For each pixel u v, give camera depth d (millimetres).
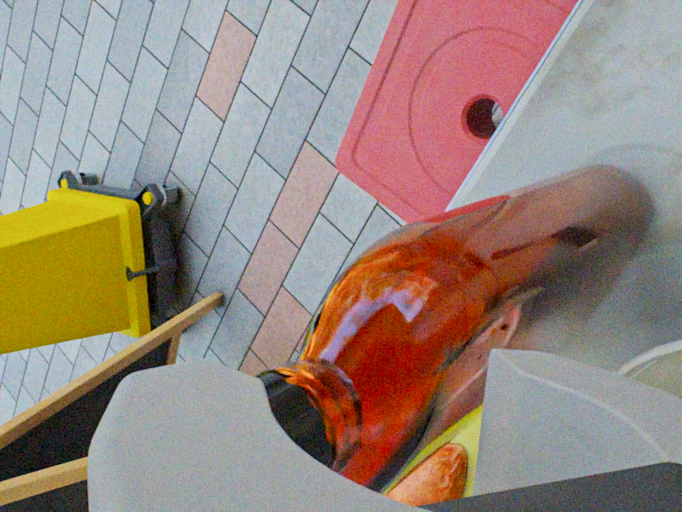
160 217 1667
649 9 282
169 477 81
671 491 81
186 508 75
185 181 1609
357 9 1233
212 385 116
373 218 1314
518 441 129
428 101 682
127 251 1548
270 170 1443
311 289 1450
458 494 348
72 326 1497
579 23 300
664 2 279
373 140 730
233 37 1422
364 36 1237
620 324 318
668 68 283
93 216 1521
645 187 299
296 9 1312
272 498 78
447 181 691
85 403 1299
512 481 132
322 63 1304
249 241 1527
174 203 1650
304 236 1428
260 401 105
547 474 122
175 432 94
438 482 343
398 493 348
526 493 91
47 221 1507
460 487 348
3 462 1151
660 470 86
